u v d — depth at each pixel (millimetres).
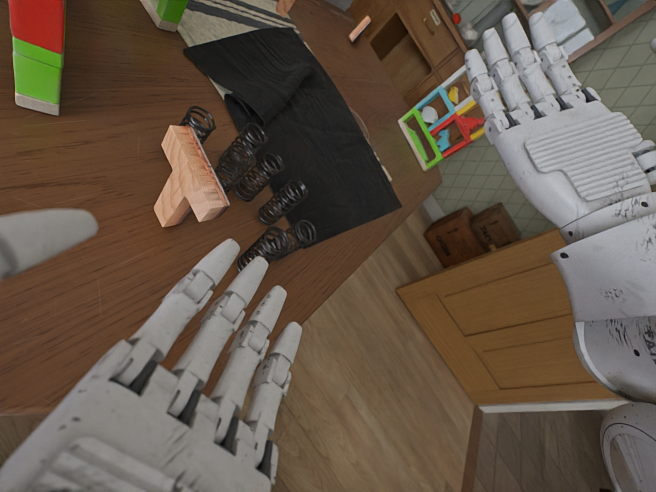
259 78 375
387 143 602
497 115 227
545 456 2268
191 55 312
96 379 86
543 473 2130
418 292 1693
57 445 68
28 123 189
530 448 2153
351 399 1224
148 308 194
